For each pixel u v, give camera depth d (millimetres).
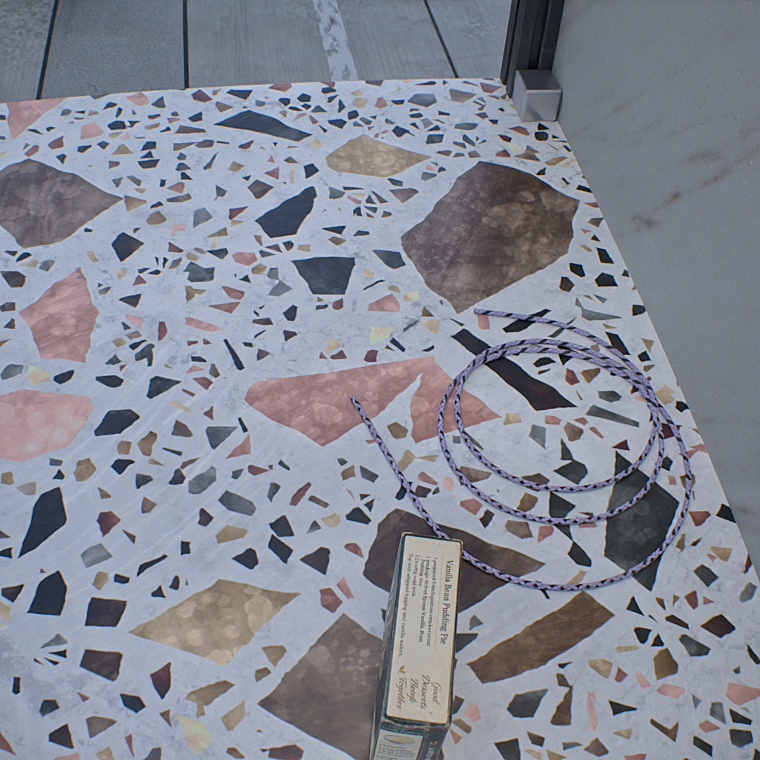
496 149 936
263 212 856
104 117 940
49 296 777
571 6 902
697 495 687
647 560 645
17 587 609
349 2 2732
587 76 883
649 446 708
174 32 2580
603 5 827
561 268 832
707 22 649
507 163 923
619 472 697
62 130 924
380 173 901
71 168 886
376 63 2519
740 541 663
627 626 617
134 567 625
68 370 729
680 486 691
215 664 586
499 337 775
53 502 653
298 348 756
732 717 577
